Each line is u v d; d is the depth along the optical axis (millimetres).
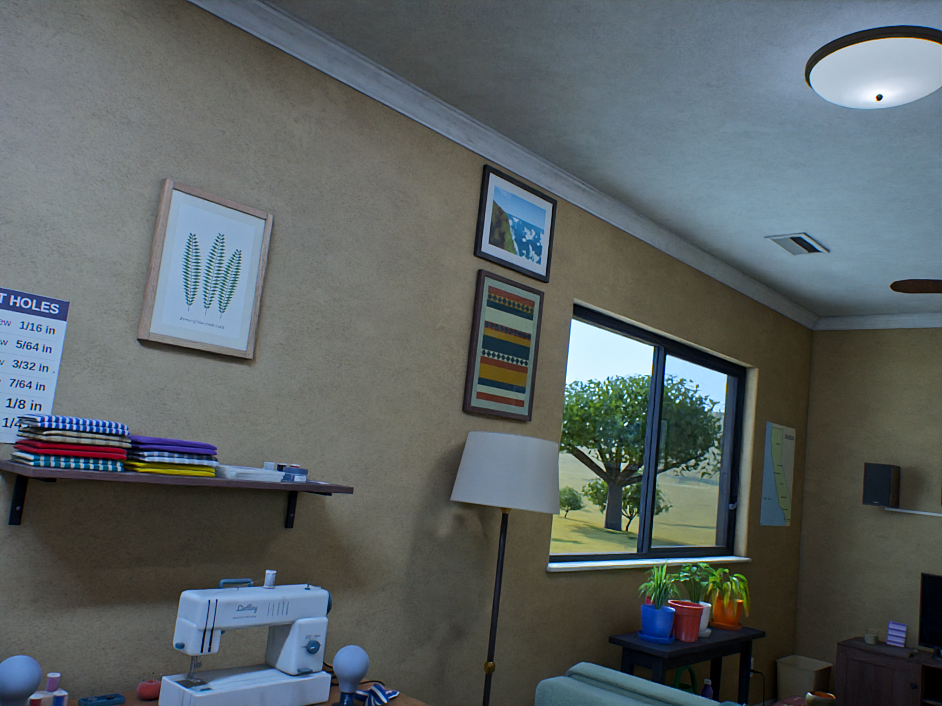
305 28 2460
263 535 2413
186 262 2212
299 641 2125
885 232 3777
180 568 2218
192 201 2225
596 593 3726
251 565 2382
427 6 2290
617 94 2696
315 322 2555
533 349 3351
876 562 5250
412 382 2866
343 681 2068
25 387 1925
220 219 2288
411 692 2860
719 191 3484
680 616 3683
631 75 2557
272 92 2439
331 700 2190
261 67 2411
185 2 2232
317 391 2560
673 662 3566
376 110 2744
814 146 2930
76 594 2014
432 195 2942
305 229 2527
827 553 5460
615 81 2608
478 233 3106
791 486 5469
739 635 3975
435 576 2950
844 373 5577
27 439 1869
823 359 5688
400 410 2823
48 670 1965
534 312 3355
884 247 4000
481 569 3136
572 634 3584
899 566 5157
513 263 3256
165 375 2187
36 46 1947
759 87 2544
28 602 1932
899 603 5122
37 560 1947
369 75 2677
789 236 3953
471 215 3097
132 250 2120
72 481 2007
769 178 3277
